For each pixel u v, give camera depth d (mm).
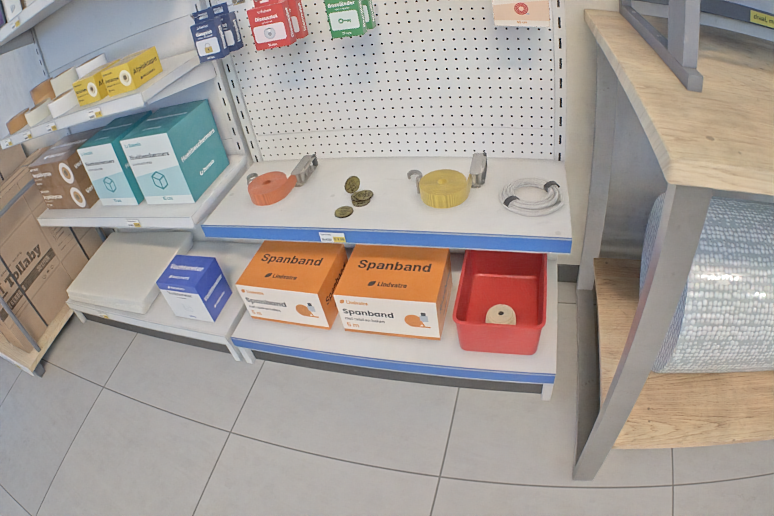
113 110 954
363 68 1096
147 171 1155
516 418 1114
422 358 1143
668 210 458
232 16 964
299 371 1343
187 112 1133
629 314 1095
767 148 371
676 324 763
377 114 1176
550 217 950
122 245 1680
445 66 1041
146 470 1115
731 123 419
